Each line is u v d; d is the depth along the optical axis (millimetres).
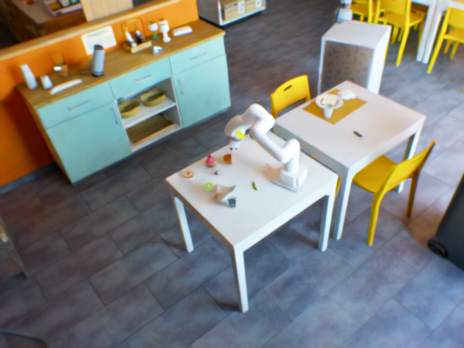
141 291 2774
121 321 2621
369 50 3401
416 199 3212
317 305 2606
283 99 3202
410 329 2448
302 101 4357
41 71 3280
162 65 3455
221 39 3705
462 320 2466
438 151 3611
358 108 2895
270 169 2486
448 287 2634
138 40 3550
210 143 3931
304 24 5818
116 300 2736
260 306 2629
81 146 3373
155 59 3375
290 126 2795
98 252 3048
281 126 2807
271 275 2794
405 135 2742
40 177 3736
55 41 3215
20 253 3094
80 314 2678
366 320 2509
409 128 2707
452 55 4709
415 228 3003
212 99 4025
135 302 2715
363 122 2770
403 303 2574
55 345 2533
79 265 2972
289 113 2911
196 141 3970
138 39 3544
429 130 3839
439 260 2787
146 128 3994
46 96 3040
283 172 2330
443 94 4265
